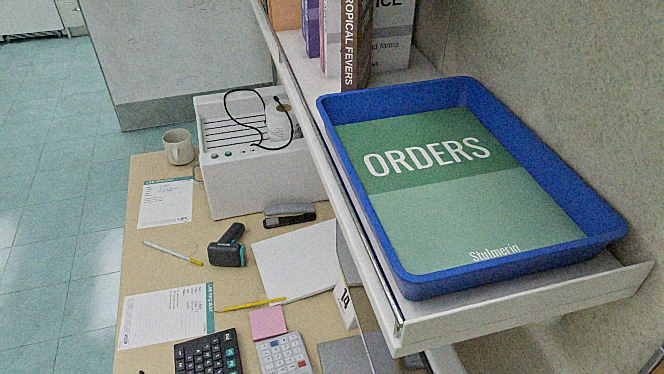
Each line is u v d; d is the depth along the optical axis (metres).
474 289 0.481
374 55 0.812
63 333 1.927
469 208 0.554
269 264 1.212
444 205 0.558
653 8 0.422
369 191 0.577
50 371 1.804
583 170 0.541
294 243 1.259
